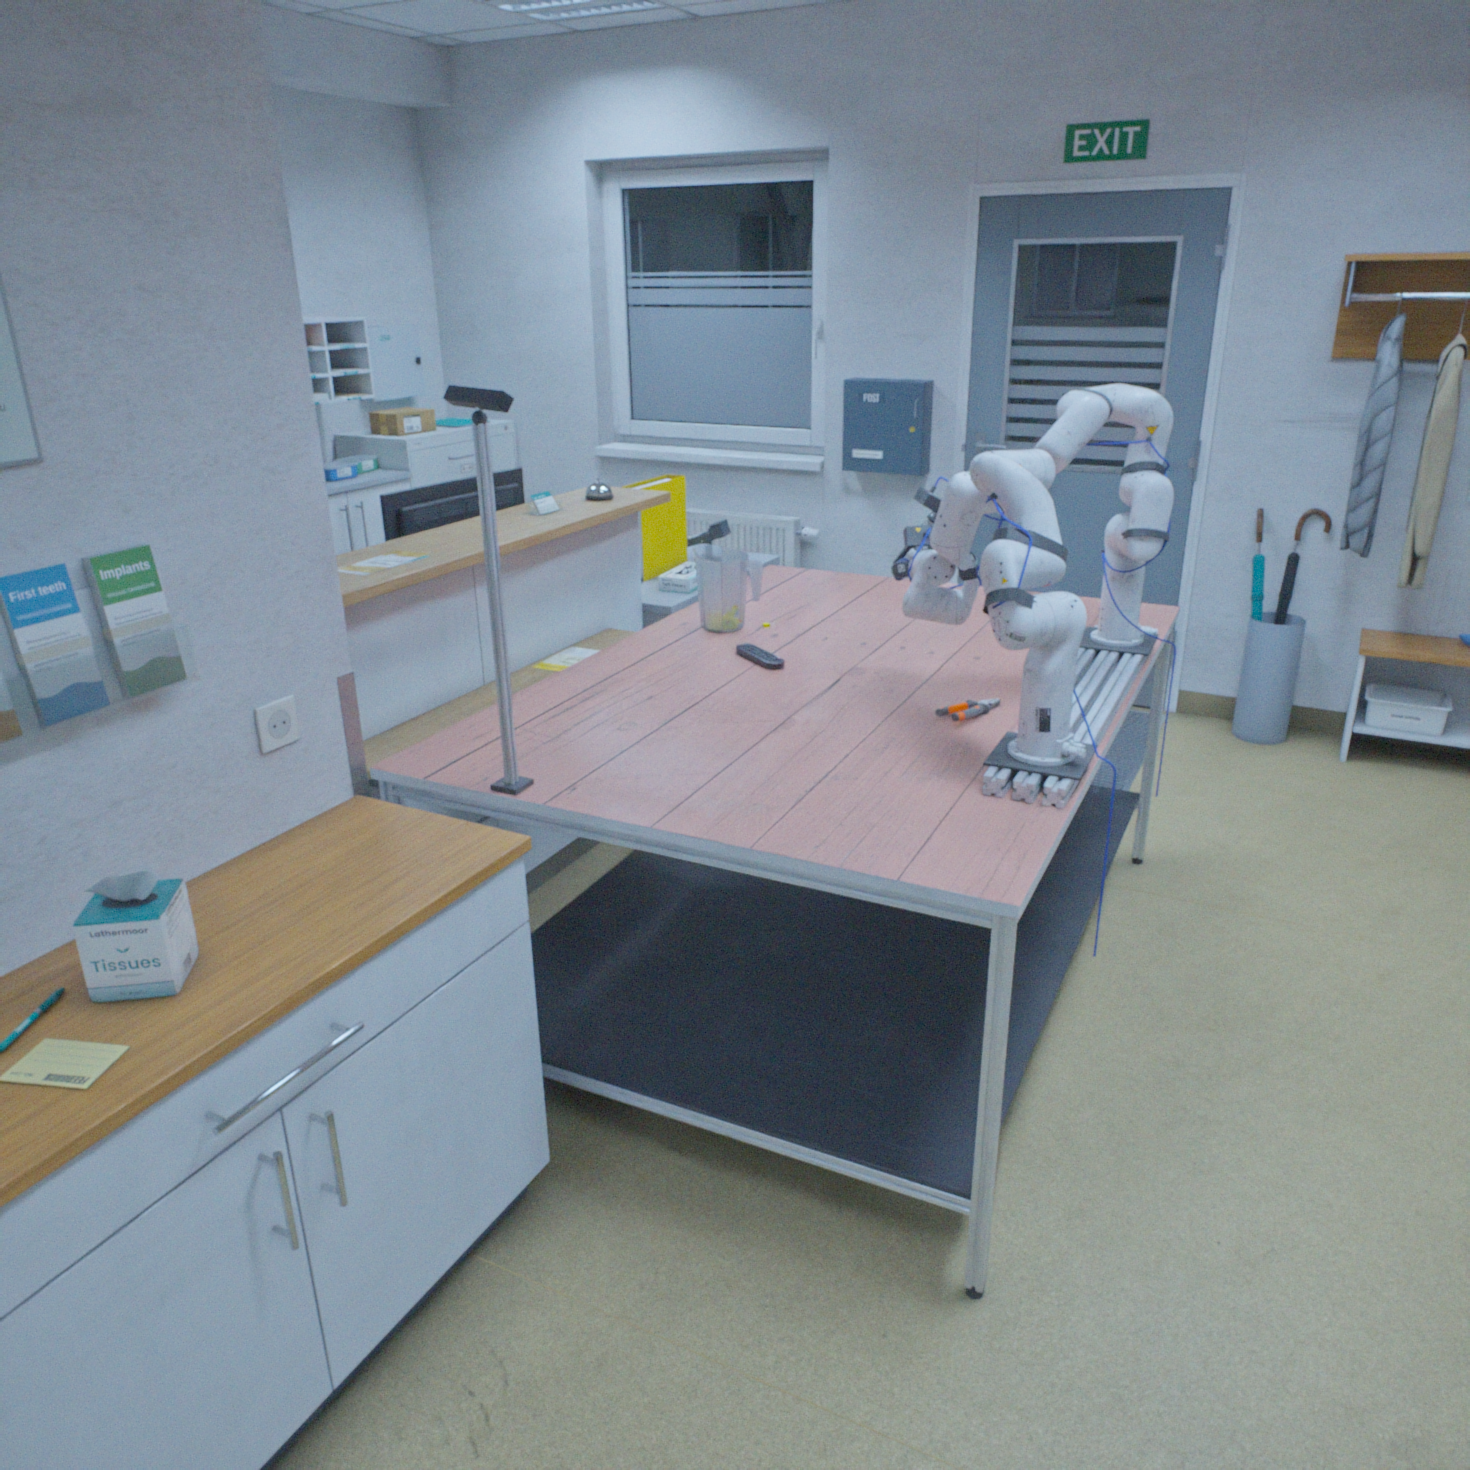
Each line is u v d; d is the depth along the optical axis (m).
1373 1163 2.445
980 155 4.567
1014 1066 2.386
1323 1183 2.392
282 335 1.946
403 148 5.598
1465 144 3.888
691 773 2.301
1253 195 4.202
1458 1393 1.947
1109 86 4.294
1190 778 4.289
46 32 1.543
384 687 2.813
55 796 1.721
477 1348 2.042
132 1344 1.508
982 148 4.555
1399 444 4.251
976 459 2.189
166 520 1.810
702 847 2.043
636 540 3.708
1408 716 4.301
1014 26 4.369
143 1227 1.493
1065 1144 2.503
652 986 2.664
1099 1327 2.072
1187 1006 2.967
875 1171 2.130
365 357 5.191
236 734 1.992
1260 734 4.574
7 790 1.656
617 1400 1.946
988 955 2.772
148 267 1.719
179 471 1.817
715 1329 2.074
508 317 5.781
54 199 1.585
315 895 1.899
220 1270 1.620
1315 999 2.991
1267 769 4.360
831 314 5.041
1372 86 3.948
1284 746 4.568
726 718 2.583
